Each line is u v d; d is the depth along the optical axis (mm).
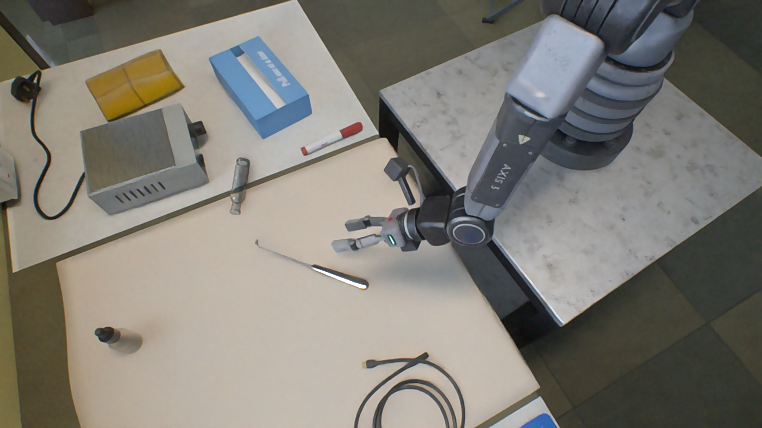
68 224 749
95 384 627
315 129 867
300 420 613
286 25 1015
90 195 696
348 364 652
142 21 2099
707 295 1511
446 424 612
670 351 1413
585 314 1464
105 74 911
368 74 1976
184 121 775
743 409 1334
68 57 1966
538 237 746
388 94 896
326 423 613
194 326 672
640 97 676
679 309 1483
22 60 1103
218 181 801
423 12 2201
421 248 747
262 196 789
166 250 732
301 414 617
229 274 714
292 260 730
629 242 748
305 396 629
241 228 756
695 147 855
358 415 614
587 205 781
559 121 368
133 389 626
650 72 643
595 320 1455
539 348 1404
